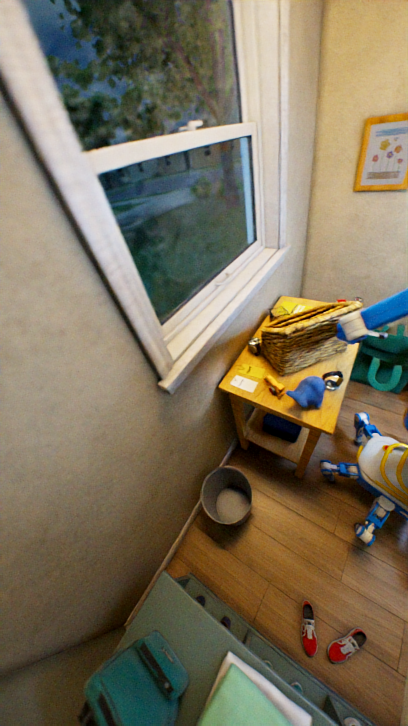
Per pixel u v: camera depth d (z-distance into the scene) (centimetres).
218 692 49.8
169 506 95.9
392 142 97.0
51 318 36.8
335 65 89.5
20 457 38.6
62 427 44.2
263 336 96.5
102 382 49.3
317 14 76.6
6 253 29.2
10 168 26.6
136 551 83.3
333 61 88.9
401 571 93.4
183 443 89.6
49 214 32.0
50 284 35.2
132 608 95.2
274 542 111.8
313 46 81.9
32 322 34.6
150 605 71.6
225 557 111.3
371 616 85.7
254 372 98.9
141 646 54.7
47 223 32.2
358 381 165.6
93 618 71.4
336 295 167.9
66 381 42.3
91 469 53.6
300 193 117.6
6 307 31.1
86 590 64.3
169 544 108.8
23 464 39.3
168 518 98.7
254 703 47.7
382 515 91.9
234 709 47.0
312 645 81.6
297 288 170.0
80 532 56.0
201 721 46.7
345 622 86.3
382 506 93.2
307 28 73.9
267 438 131.8
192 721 51.6
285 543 110.6
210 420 105.3
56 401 41.7
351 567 98.6
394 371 131.8
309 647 81.4
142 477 72.7
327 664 78.7
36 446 40.6
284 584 99.5
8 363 33.3
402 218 115.7
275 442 129.2
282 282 135.0
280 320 102.5
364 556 100.3
